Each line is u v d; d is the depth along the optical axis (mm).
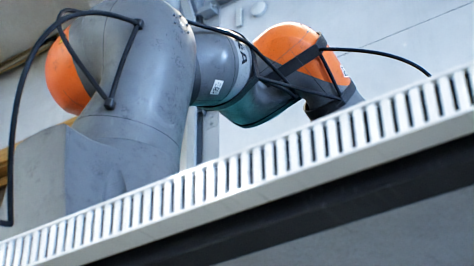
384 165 686
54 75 1187
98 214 808
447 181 669
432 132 637
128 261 812
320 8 2968
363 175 694
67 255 811
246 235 745
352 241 850
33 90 3911
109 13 1039
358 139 663
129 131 1043
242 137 2887
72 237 818
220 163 742
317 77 1498
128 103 1062
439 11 2647
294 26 1510
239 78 1357
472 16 2562
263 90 1503
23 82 901
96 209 814
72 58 1159
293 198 727
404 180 669
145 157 1032
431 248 866
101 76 1131
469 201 782
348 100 1512
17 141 3786
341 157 666
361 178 694
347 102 1508
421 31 2650
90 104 1076
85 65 1147
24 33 3955
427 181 669
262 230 738
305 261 889
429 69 2561
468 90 628
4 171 3783
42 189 950
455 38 2559
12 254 862
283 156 702
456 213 801
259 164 715
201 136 3029
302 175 689
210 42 1328
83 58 1147
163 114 1082
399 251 871
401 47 2667
